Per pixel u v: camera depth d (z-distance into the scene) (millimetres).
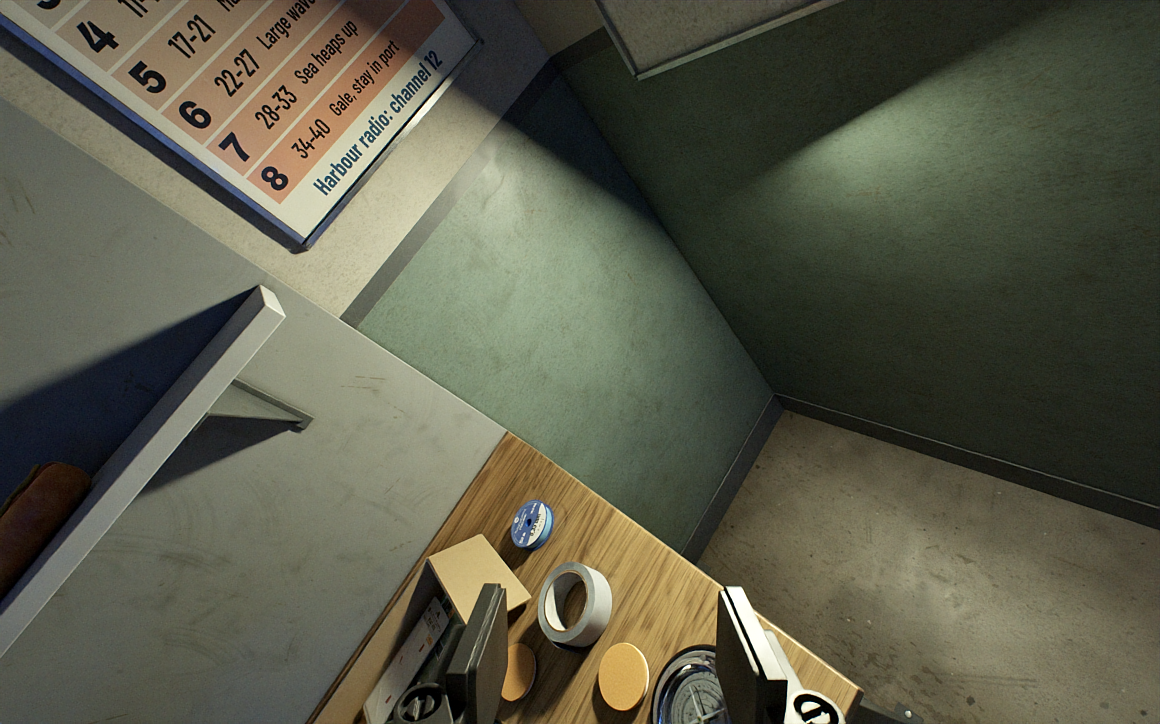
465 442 898
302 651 803
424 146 745
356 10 645
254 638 751
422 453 851
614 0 654
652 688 586
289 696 807
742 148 756
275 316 472
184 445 639
